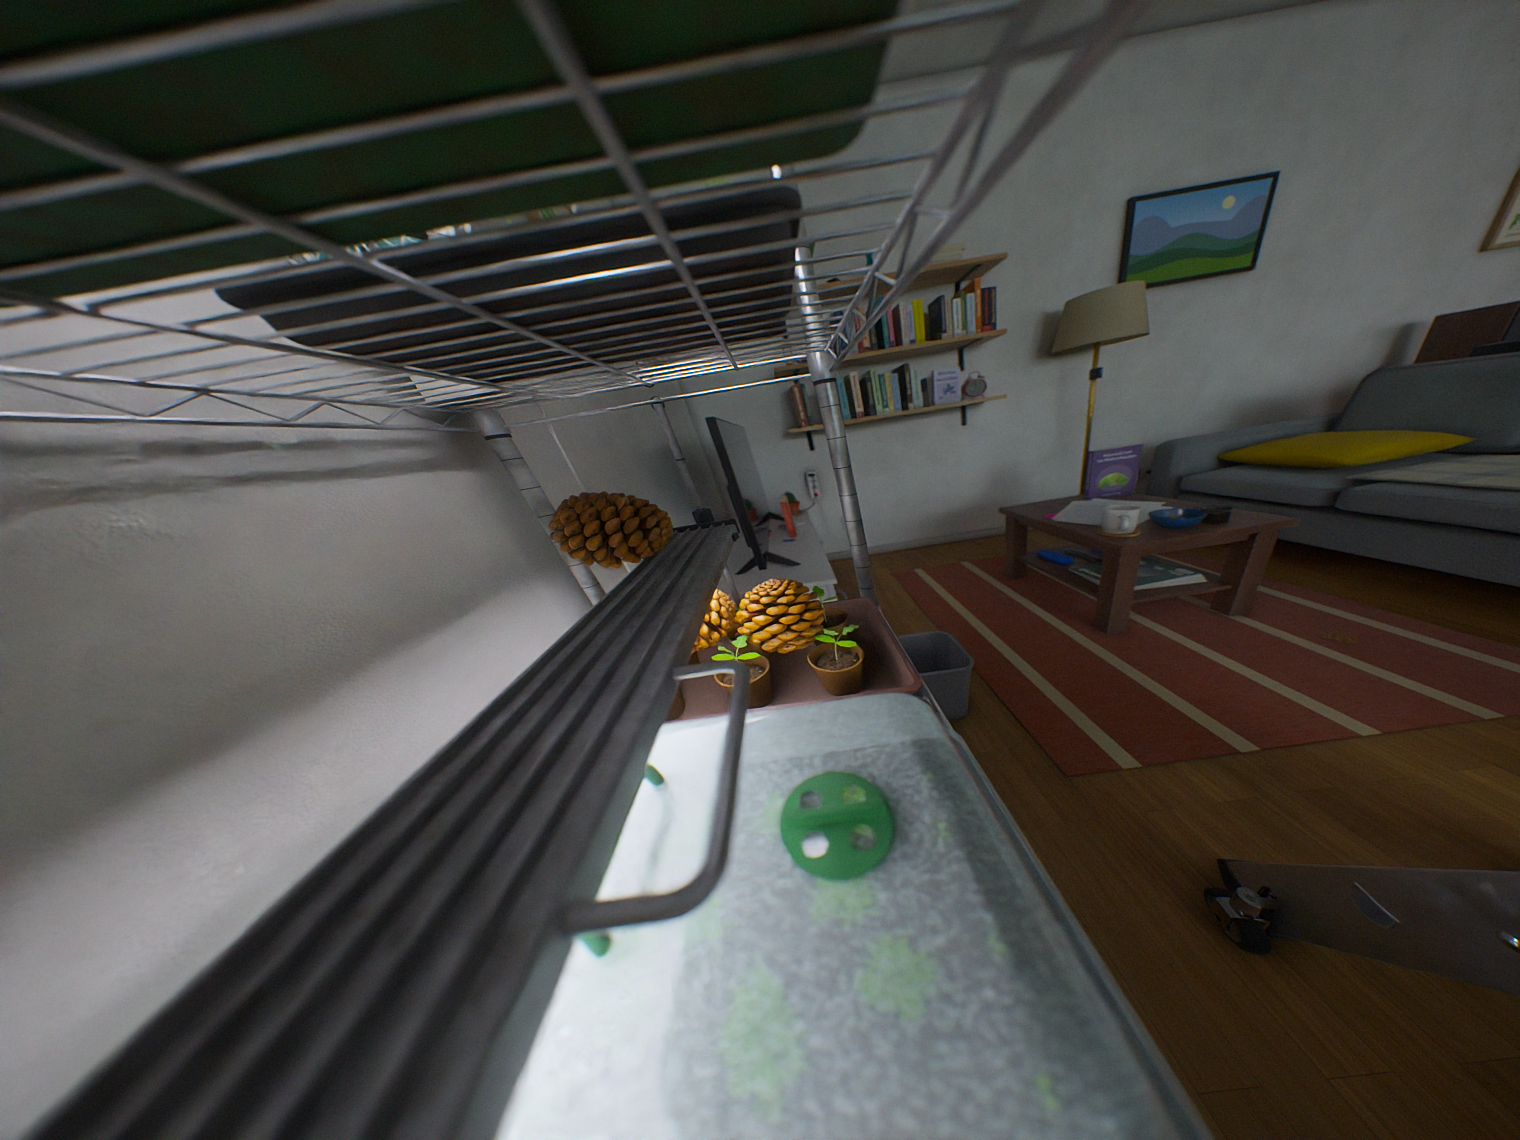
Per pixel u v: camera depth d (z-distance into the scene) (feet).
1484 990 1.495
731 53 0.296
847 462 1.658
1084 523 4.108
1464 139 5.075
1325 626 3.567
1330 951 1.655
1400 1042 1.415
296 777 0.839
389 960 0.292
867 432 6.488
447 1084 0.226
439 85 0.288
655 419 4.220
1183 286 5.709
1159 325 5.939
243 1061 0.237
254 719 0.803
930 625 4.701
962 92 0.367
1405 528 3.656
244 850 0.745
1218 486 5.055
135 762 0.659
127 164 0.289
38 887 0.558
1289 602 3.996
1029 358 6.070
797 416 5.868
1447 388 4.326
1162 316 5.883
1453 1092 1.306
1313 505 4.216
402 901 0.329
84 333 0.729
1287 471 4.776
